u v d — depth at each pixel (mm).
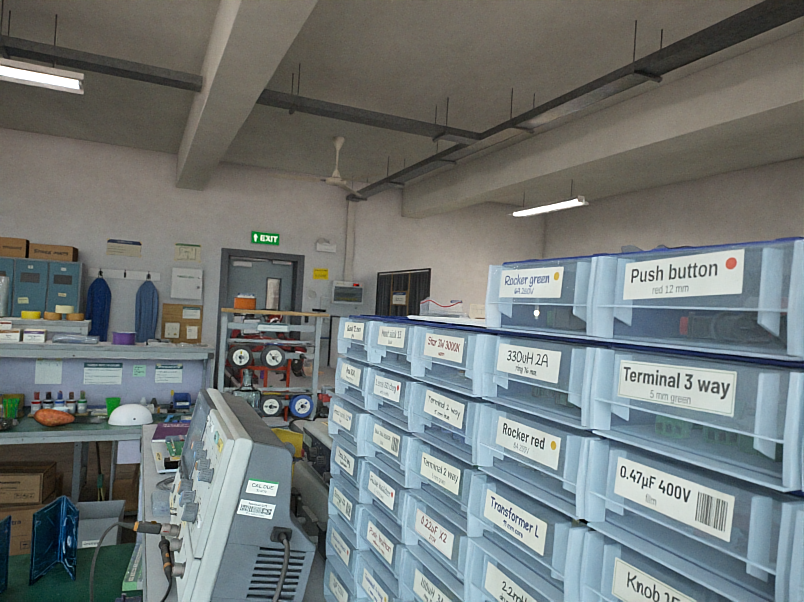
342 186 6185
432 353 498
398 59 4000
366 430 639
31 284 6085
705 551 295
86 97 5167
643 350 343
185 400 3943
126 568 1504
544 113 4091
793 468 227
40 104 5441
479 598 432
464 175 6709
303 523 919
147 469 1243
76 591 1375
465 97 4637
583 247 8489
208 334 7267
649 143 4260
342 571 702
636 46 3610
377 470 649
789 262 315
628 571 297
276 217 7579
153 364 3861
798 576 219
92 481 4625
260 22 2735
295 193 7674
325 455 848
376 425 614
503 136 4676
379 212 8168
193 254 7170
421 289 6842
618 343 332
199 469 690
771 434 244
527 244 9212
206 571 636
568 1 3141
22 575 1436
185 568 657
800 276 226
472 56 3886
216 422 736
